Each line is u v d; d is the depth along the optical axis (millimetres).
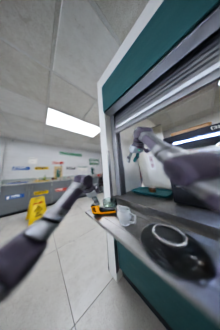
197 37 392
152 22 501
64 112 1496
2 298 143
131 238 334
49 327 485
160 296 462
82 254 910
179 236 292
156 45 479
